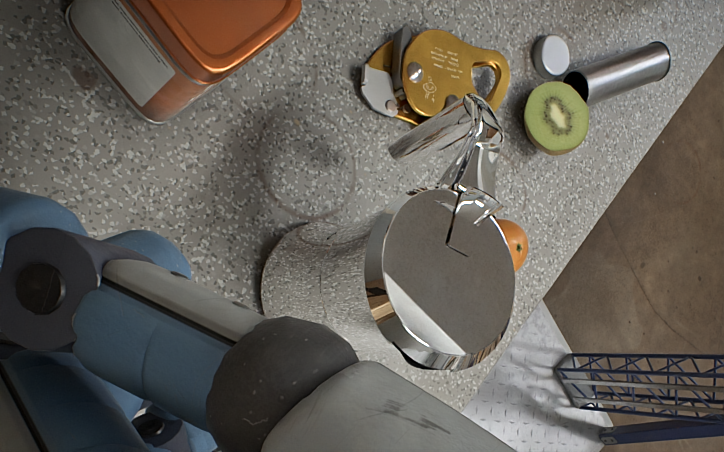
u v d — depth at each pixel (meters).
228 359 0.082
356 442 0.074
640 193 2.074
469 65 0.601
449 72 0.591
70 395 0.095
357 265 0.413
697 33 0.779
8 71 0.451
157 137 0.495
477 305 0.435
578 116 0.640
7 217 0.089
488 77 0.639
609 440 1.745
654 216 2.109
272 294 0.516
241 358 0.081
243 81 0.524
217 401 0.081
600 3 0.705
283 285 0.507
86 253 0.087
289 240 0.522
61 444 0.088
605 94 0.673
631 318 2.080
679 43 0.766
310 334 0.083
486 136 0.449
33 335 0.088
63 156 0.467
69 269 0.087
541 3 0.667
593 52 0.703
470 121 0.461
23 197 0.092
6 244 0.089
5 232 0.089
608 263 2.020
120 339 0.085
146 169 0.492
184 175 0.505
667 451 2.186
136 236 0.132
